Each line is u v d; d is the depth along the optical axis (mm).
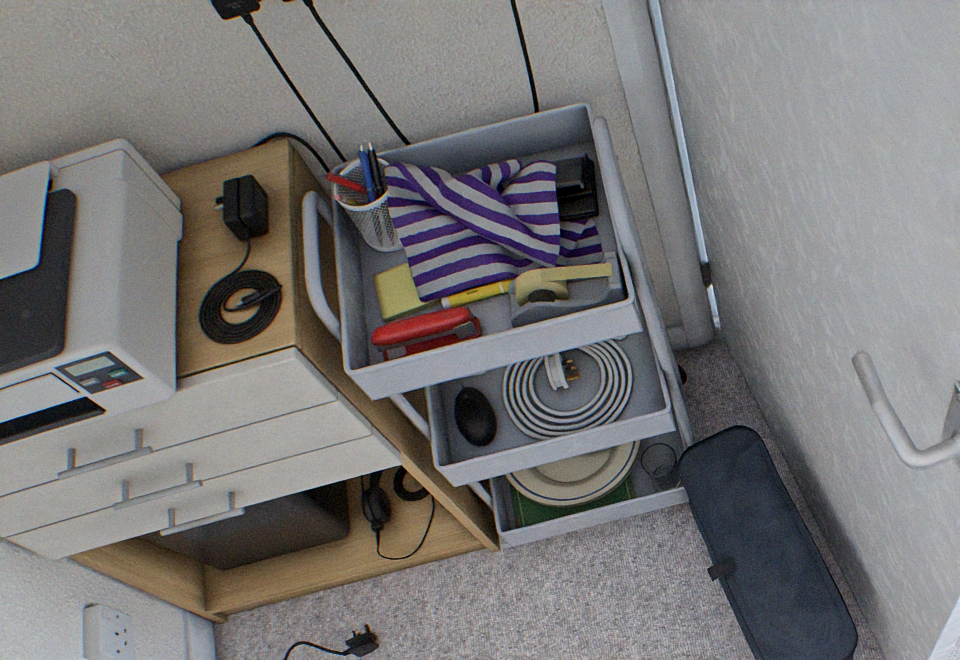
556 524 1720
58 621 1377
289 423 1215
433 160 1284
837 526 1632
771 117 947
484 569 1837
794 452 1737
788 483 1889
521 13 1172
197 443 1194
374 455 1351
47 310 951
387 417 1372
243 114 1181
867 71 665
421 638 1791
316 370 1150
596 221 1285
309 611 1812
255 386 1121
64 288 966
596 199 1291
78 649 1409
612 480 1754
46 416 1046
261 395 1142
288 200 1176
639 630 1791
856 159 766
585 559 1841
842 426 1253
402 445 1410
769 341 1498
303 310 1146
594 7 1195
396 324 1173
